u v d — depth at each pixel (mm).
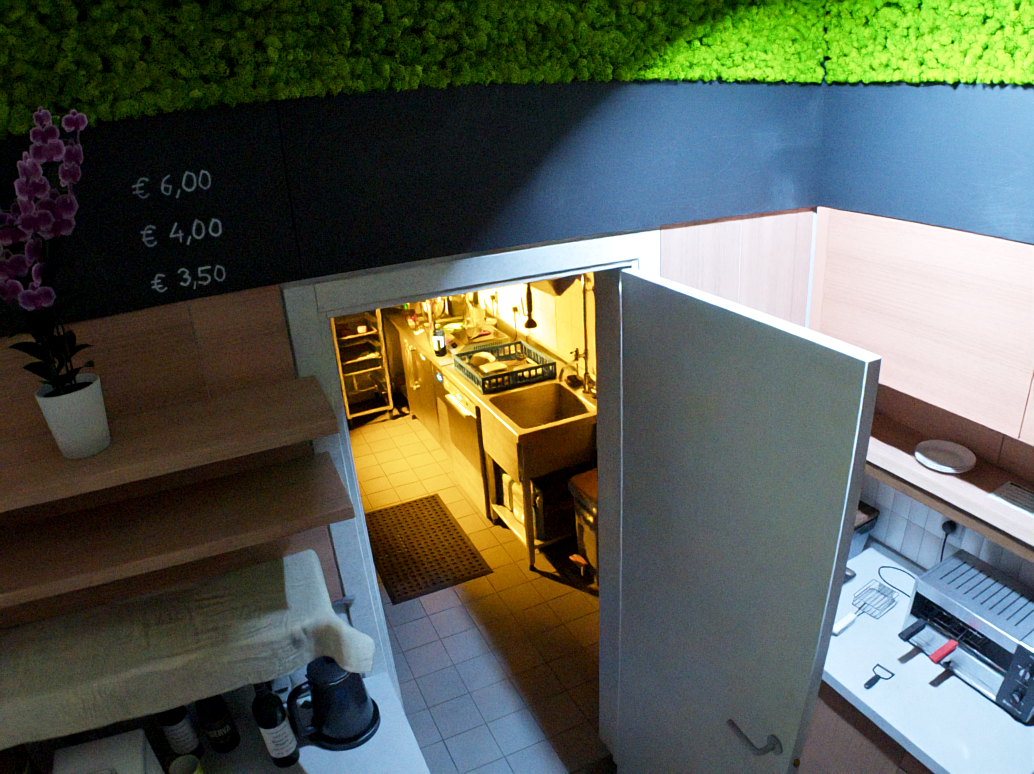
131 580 1430
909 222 1690
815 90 1820
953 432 2029
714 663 1676
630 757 2323
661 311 1603
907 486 1978
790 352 1223
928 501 1912
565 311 4082
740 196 1820
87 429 1128
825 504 1208
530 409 4059
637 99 1591
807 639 1316
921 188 1629
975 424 1948
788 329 1224
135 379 1309
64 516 1311
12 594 1070
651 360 1690
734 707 1620
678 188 1723
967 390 1625
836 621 2093
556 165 1557
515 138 1493
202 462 1159
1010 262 1443
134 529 1260
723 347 1409
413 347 5133
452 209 1485
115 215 1195
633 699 2201
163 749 1560
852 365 1088
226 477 1446
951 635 1831
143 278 1254
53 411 1088
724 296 1929
